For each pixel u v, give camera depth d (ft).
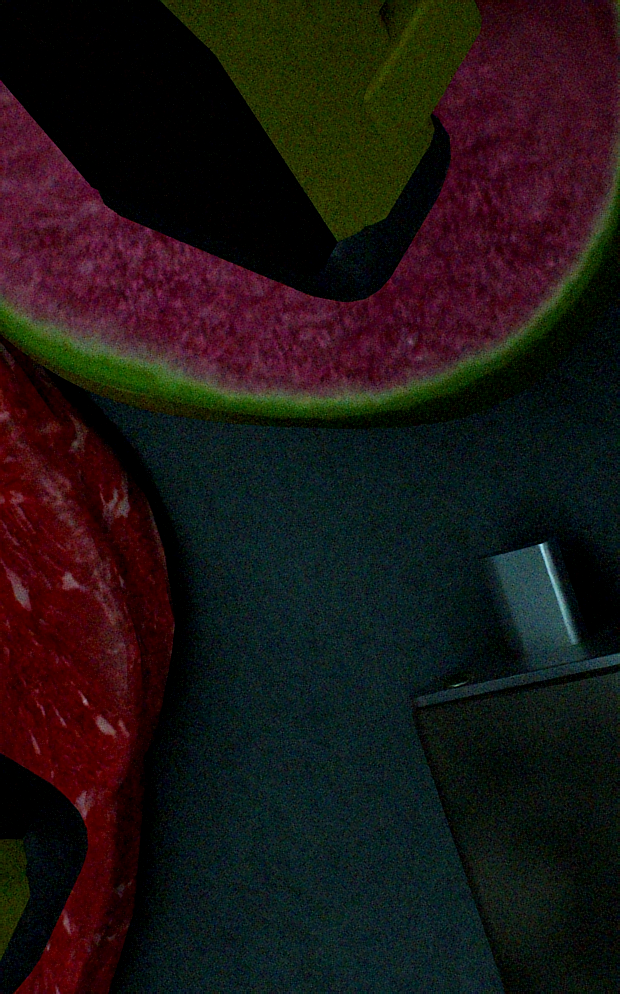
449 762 0.874
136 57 0.304
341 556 0.997
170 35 0.306
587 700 0.830
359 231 0.375
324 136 0.347
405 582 0.979
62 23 0.306
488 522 0.946
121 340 0.795
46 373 1.051
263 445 1.008
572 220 0.709
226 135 0.330
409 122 0.366
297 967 1.070
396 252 0.381
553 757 0.844
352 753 1.020
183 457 1.037
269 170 0.345
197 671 1.063
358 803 1.025
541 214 0.715
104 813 1.049
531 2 0.723
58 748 1.050
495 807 0.866
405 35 0.354
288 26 0.323
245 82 0.326
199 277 0.785
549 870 0.858
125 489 1.028
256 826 1.065
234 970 1.095
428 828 1.004
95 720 1.030
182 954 1.113
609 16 0.711
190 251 0.789
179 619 1.062
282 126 0.339
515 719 0.851
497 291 0.724
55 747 1.051
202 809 1.083
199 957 1.107
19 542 1.031
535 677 0.843
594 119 0.707
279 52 0.325
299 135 0.343
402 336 0.741
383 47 0.352
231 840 1.076
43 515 1.017
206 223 0.379
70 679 1.031
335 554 0.998
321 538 1.001
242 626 1.040
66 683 1.034
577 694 0.831
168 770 1.090
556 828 0.851
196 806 1.084
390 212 0.378
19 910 0.364
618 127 0.704
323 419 0.761
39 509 1.017
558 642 0.878
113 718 1.025
